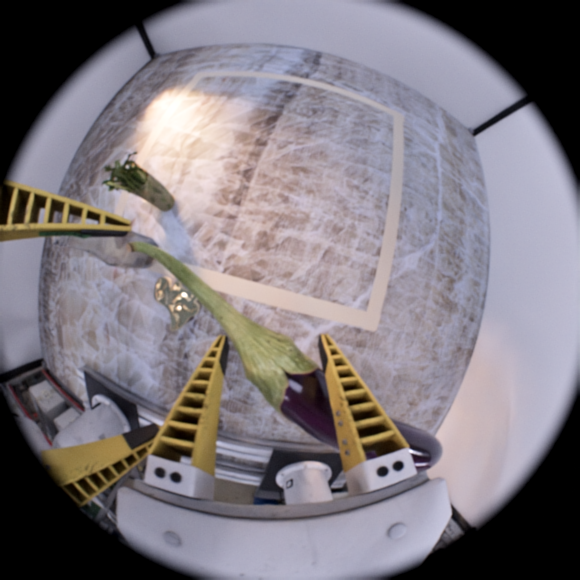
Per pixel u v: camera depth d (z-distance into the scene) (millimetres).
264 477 318
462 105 312
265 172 345
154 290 324
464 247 396
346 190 360
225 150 335
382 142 365
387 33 173
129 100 287
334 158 356
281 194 349
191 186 332
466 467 230
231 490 1237
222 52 309
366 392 77
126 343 327
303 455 323
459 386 414
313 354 364
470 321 406
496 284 376
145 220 324
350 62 351
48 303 287
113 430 235
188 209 334
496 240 383
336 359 99
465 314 402
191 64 302
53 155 180
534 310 224
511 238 320
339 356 99
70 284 302
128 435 54
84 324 311
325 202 357
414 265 379
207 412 67
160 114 310
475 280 404
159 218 328
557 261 151
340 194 359
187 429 57
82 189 293
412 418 398
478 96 220
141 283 328
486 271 410
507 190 312
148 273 330
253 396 356
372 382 379
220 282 344
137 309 329
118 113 287
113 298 321
